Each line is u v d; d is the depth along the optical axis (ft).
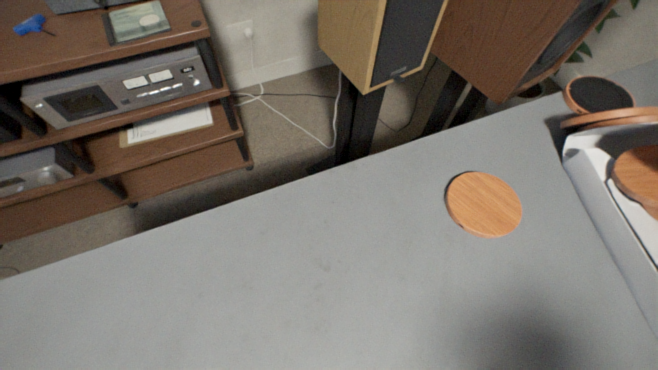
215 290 1.255
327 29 2.256
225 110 3.294
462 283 1.261
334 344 1.159
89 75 2.546
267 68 4.999
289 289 1.255
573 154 1.523
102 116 2.799
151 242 1.354
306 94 5.047
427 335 1.171
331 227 1.381
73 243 3.890
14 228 3.749
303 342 1.163
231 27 4.219
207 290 1.255
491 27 2.184
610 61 4.407
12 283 1.276
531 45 2.024
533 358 1.134
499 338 1.165
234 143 4.328
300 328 1.186
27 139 2.745
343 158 3.818
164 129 3.610
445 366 1.122
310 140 4.626
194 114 3.715
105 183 3.547
